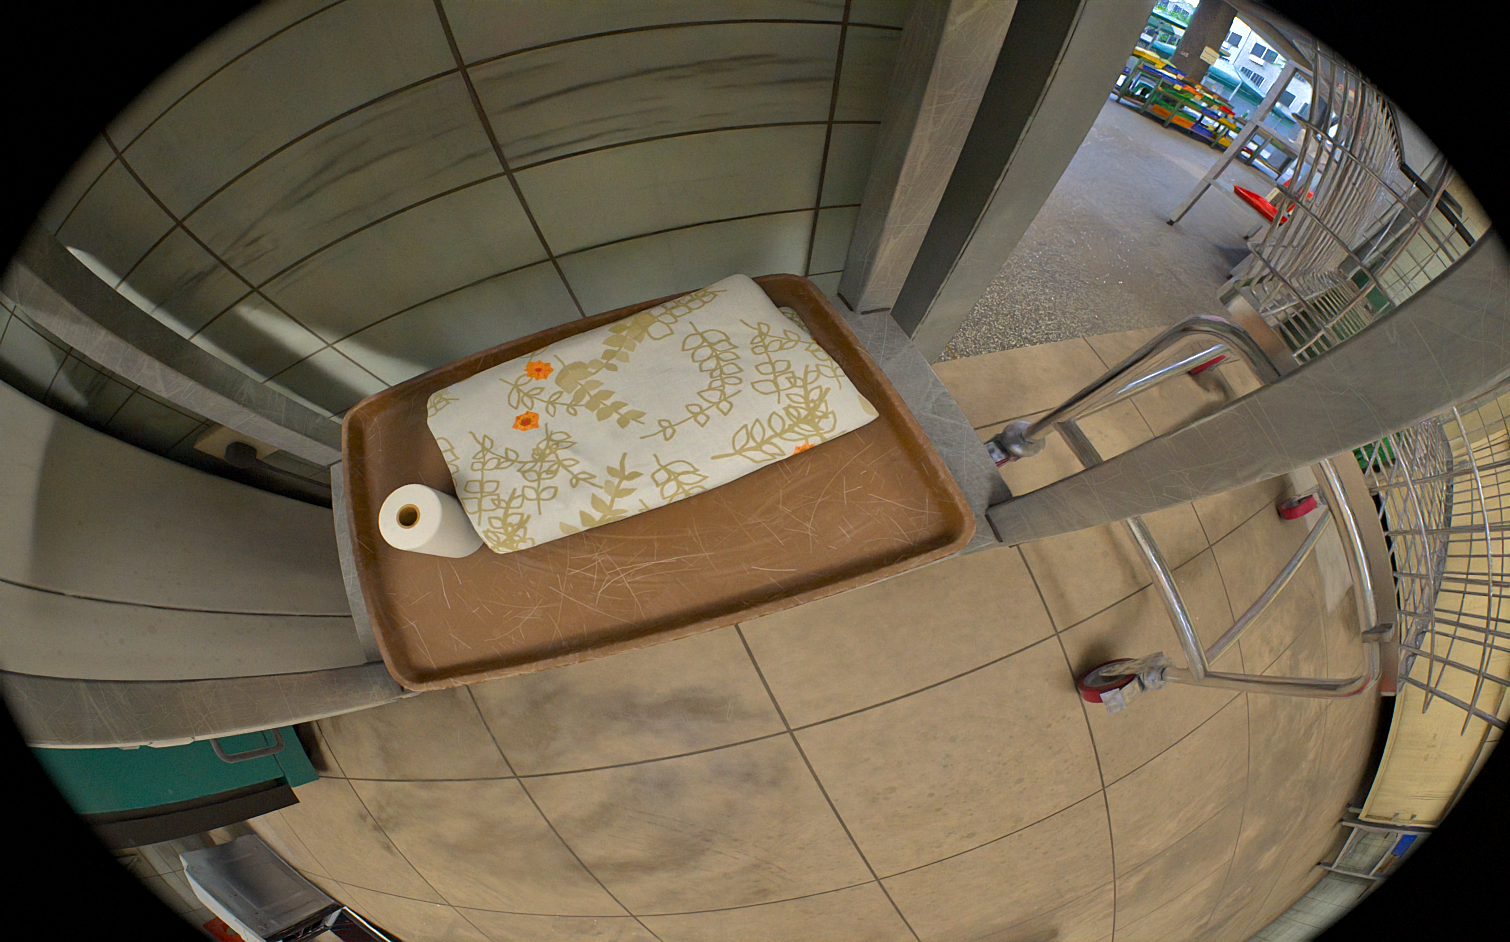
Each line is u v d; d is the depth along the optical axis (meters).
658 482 0.285
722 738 0.537
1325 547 0.619
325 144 0.102
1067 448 0.677
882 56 0.147
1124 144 1.307
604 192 0.239
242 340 0.203
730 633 0.585
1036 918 0.369
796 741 0.536
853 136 0.229
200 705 0.095
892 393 0.306
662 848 0.468
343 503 0.327
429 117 0.123
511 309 0.329
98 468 0.119
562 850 0.455
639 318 0.305
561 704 0.545
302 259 0.175
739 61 0.145
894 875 0.448
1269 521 0.641
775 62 0.150
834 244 0.363
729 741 0.535
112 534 0.128
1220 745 0.490
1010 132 0.182
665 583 0.283
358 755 0.482
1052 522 0.258
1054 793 0.492
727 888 0.440
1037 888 0.409
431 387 0.320
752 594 0.281
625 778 0.511
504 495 0.271
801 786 0.513
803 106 0.194
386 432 0.314
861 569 0.279
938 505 0.297
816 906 0.424
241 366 0.225
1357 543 0.159
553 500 0.273
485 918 0.360
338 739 0.487
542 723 0.534
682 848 0.470
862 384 0.325
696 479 0.289
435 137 0.140
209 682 0.111
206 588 0.229
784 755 0.529
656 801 0.499
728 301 0.312
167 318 0.129
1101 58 0.089
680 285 0.372
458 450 0.282
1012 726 0.538
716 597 0.281
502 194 0.209
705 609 0.277
